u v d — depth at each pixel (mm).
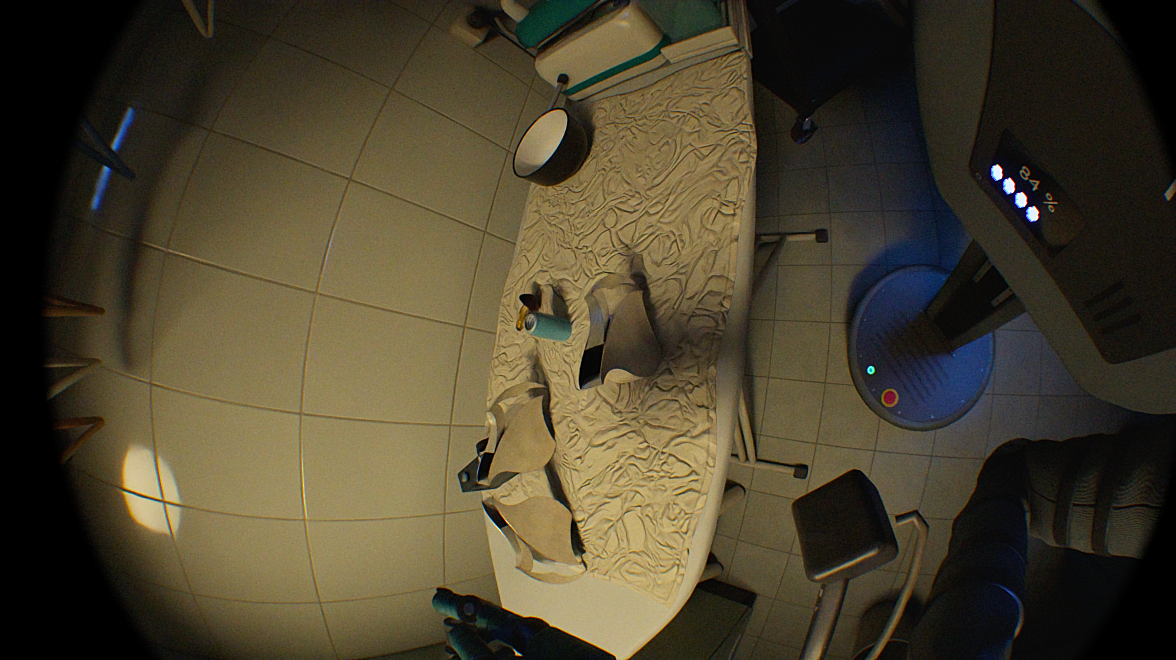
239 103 261
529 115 752
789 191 1207
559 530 384
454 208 632
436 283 615
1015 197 77
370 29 414
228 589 206
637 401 392
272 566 305
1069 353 74
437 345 621
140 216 146
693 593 972
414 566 542
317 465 423
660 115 457
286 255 389
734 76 390
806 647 62
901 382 707
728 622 796
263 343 362
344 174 452
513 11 491
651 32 458
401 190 542
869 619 634
